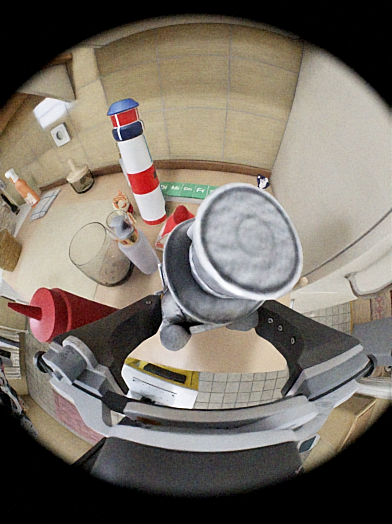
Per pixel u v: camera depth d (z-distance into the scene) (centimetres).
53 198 39.4
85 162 37.3
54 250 29.6
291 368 5.6
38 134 19.0
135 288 25.7
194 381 55.4
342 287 19.8
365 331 63.4
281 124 22.7
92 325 6.8
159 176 39.1
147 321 9.7
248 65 10.6
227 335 22.1
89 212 34.3
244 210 5.4
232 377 82.1
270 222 5.6
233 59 9.8
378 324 51.0
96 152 34.3
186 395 44.1
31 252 29.8
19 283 25.0
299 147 20.0
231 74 13.8
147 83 16.4
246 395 74.1
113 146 33.3
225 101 20.9
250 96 18.3
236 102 20.6
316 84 6.5
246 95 18.3
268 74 11.4
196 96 20.4
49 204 37.7
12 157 20.2
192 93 19.7
